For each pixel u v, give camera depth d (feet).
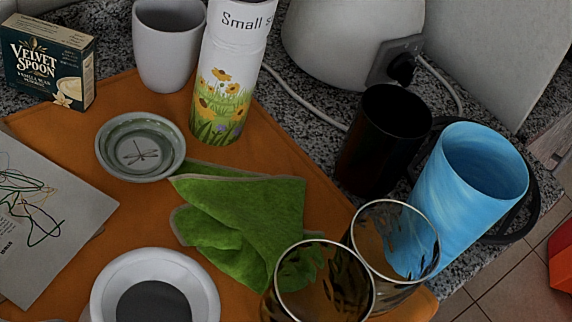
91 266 1.773
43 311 1.682
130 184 1.965
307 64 2.219
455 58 2.262
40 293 1.708
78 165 2.020
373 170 1.747
